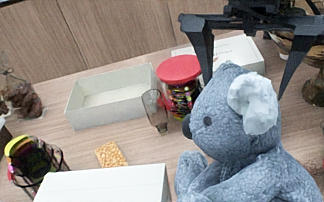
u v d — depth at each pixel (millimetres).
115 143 649
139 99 665
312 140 531
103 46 1984
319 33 314
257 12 356
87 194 446
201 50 378
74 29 1903
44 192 470
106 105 673
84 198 442
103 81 793
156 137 632
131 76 785
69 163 636
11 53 1961
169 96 596
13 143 530
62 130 731
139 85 793
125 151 623
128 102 669
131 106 676
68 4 1811
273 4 344
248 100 301
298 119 576
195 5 1877
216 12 1913
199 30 362
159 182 431
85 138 686
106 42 1970
